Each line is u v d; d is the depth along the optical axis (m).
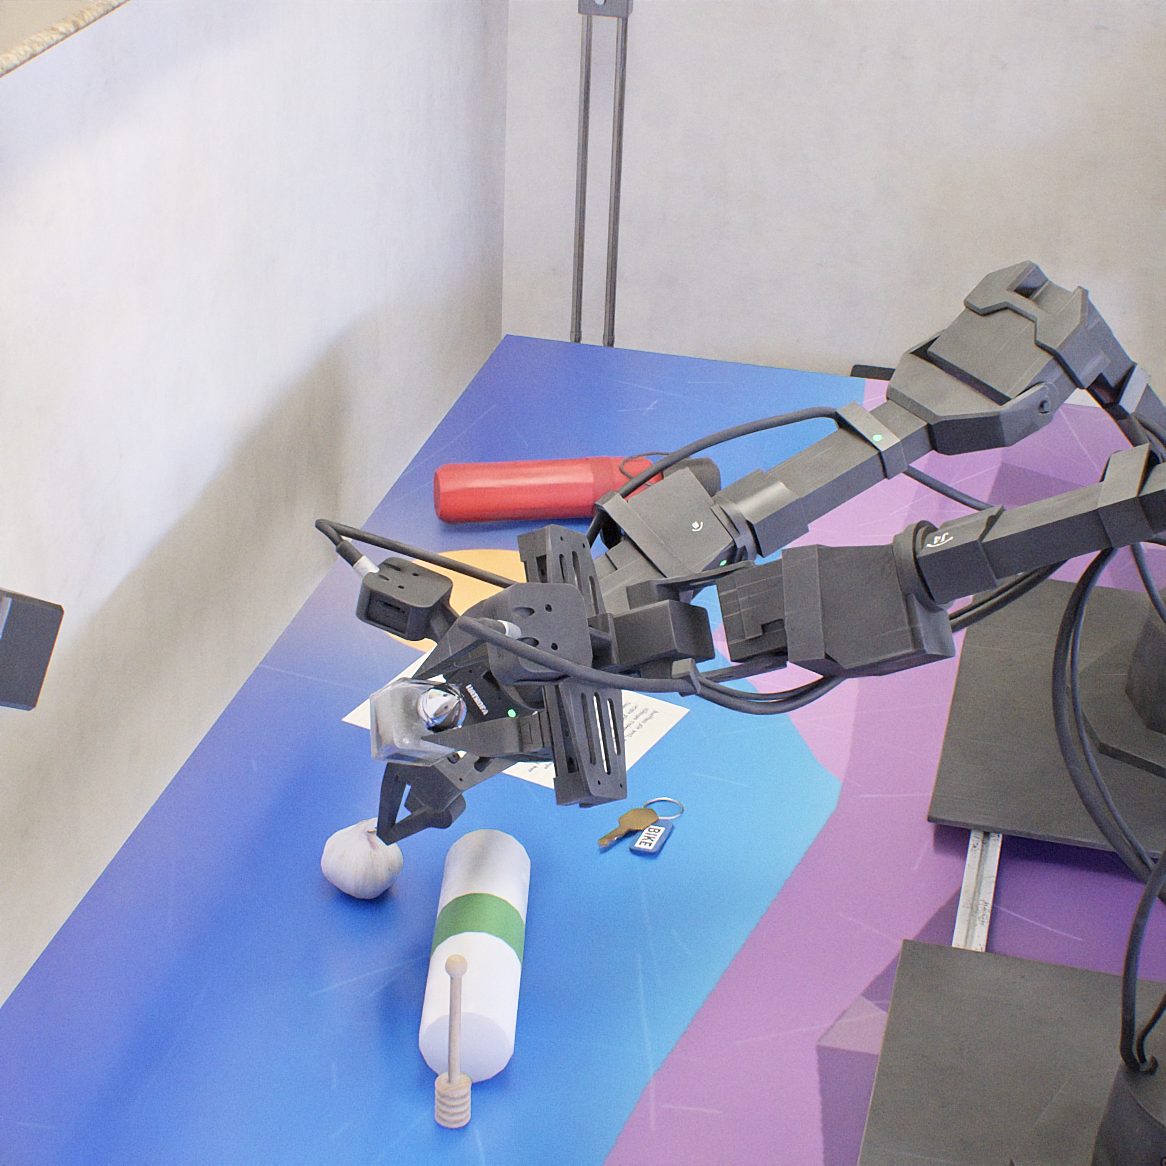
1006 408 1.406
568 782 1.249
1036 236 3.006
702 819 1.614
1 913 1.805
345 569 1.925
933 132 2.975
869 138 2.996
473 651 1.318
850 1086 1.368
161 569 2.049
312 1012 1.411
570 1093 1.354
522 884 1.467
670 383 2.302
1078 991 1.413
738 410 2.248
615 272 2.889
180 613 2.111
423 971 1.450
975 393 1.424
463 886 1.442
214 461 2.147
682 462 2.025
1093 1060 1.356
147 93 1.877
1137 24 2.863
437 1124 1.326
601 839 1.575
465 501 1.972
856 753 1.698
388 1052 1.380
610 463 2.004
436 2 2.681
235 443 2.197
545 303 3.193
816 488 1.402
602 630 1.227
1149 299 3.011
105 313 1.852
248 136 2.122
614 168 2.827
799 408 2.258
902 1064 1.346
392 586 1.414
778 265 3.097
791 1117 1.342
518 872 1.470
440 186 2.805
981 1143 1.289
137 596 2.001
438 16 2.697
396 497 2.050
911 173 3.005
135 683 2.023
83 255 1.795
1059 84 2.915
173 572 2.079
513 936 1.411
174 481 2.052
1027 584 1.203
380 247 2.588
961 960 1.437
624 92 2.788
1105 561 1.143
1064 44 2.892
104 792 1.985
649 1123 1.333
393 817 1.461
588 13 2.741
